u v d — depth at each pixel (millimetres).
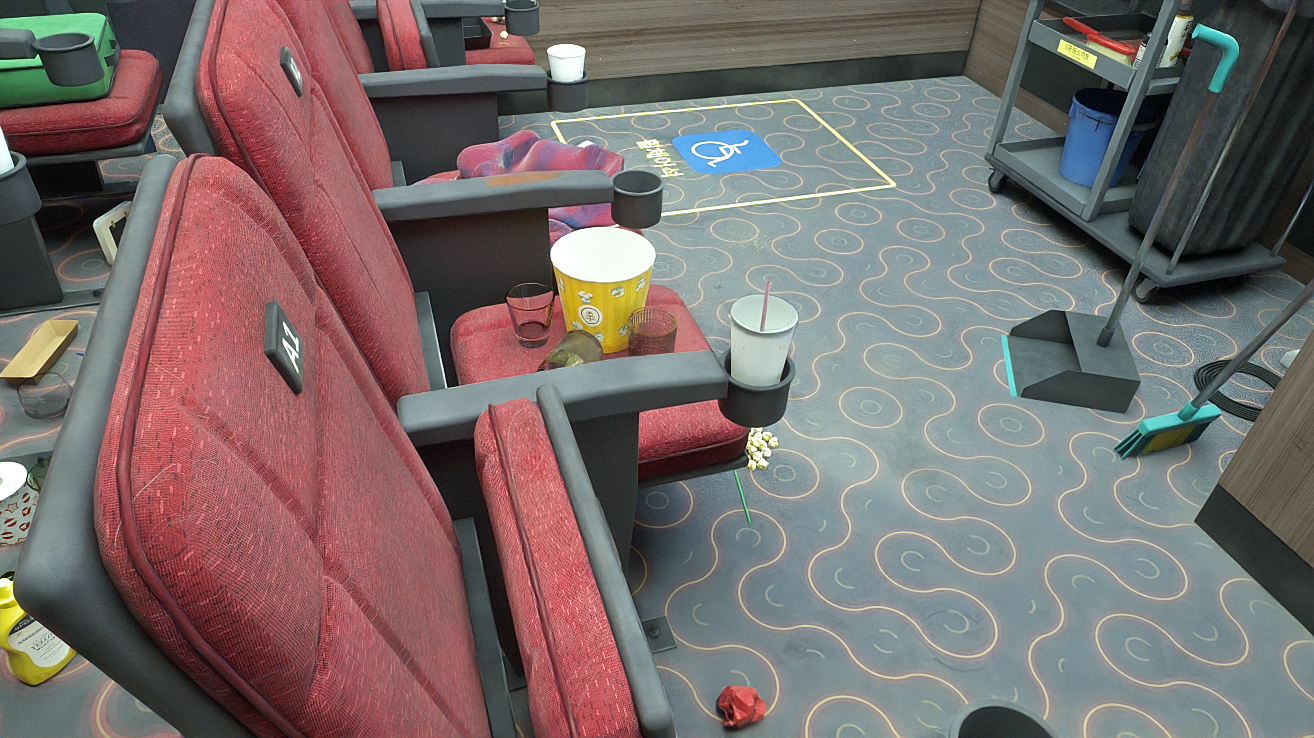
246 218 711
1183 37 2433
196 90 900
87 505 451
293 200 945
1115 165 2511
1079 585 1711
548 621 775
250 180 765
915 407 2121
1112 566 1751
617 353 1547
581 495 900
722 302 2454
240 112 885
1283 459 1632
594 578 821
